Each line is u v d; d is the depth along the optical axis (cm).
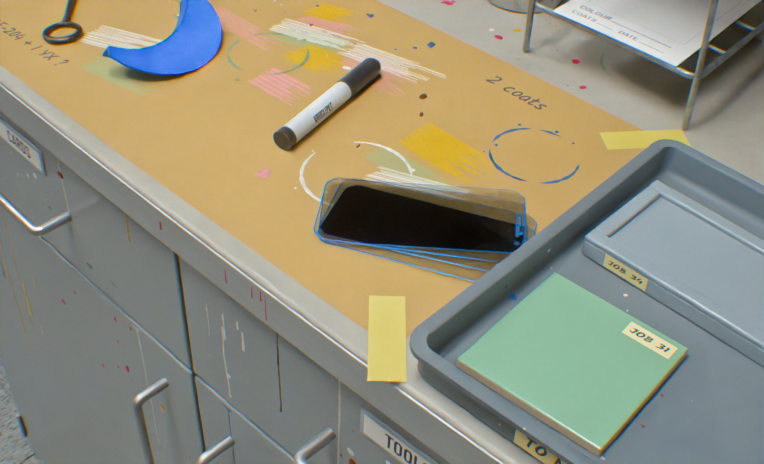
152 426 103.1
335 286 68.9
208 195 75.8
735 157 82.6
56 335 112.7
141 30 94.3
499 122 84.7
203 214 74.1
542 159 81.0
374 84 88.3
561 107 86.8
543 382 61.5
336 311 67.2
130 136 81.2
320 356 67.7
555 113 86.1
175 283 82.1
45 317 112.6
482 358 62.9
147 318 90.0
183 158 79.2
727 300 66.7
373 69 87.5
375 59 88.3
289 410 78.1
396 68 90.5
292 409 77.6
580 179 79.2
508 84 89.3
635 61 93.7
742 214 75.9
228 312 77.6
